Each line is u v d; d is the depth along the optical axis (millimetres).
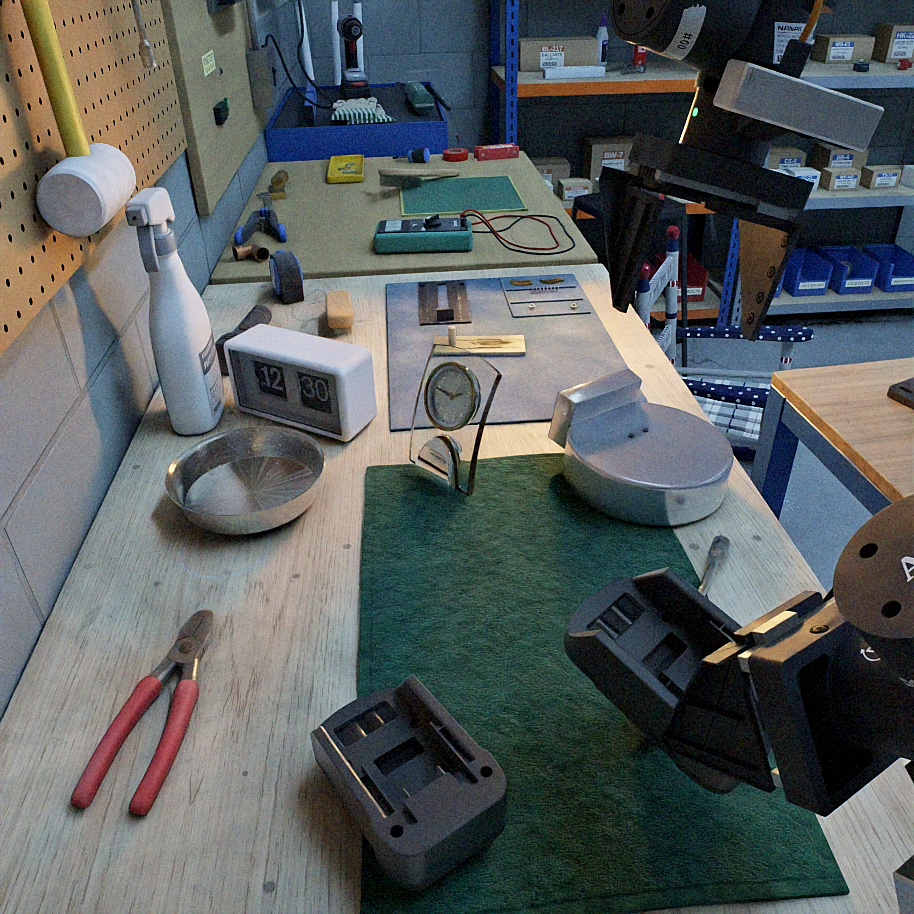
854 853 466
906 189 2996
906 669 245
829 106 426
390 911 441
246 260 1357
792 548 700
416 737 504
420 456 784
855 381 900
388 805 441
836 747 351
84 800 496
